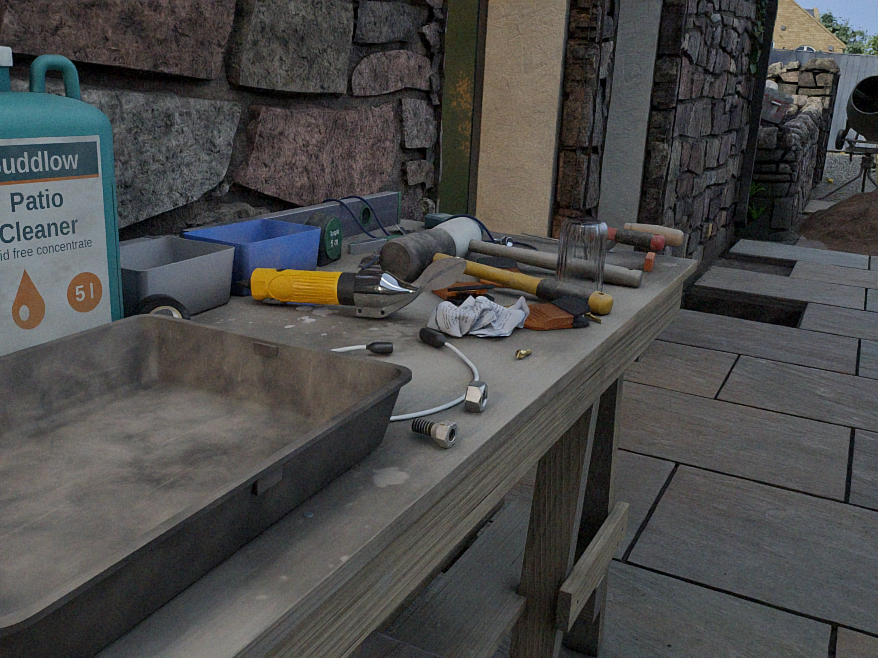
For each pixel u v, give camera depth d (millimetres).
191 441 625
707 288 4699
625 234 1274
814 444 2621
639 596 1787
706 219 5330
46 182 706
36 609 334
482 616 1222
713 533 2056
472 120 2938
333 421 532
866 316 4212
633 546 2022
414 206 1785
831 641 1696
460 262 934
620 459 2445
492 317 918
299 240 1097
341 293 962
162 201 1153
